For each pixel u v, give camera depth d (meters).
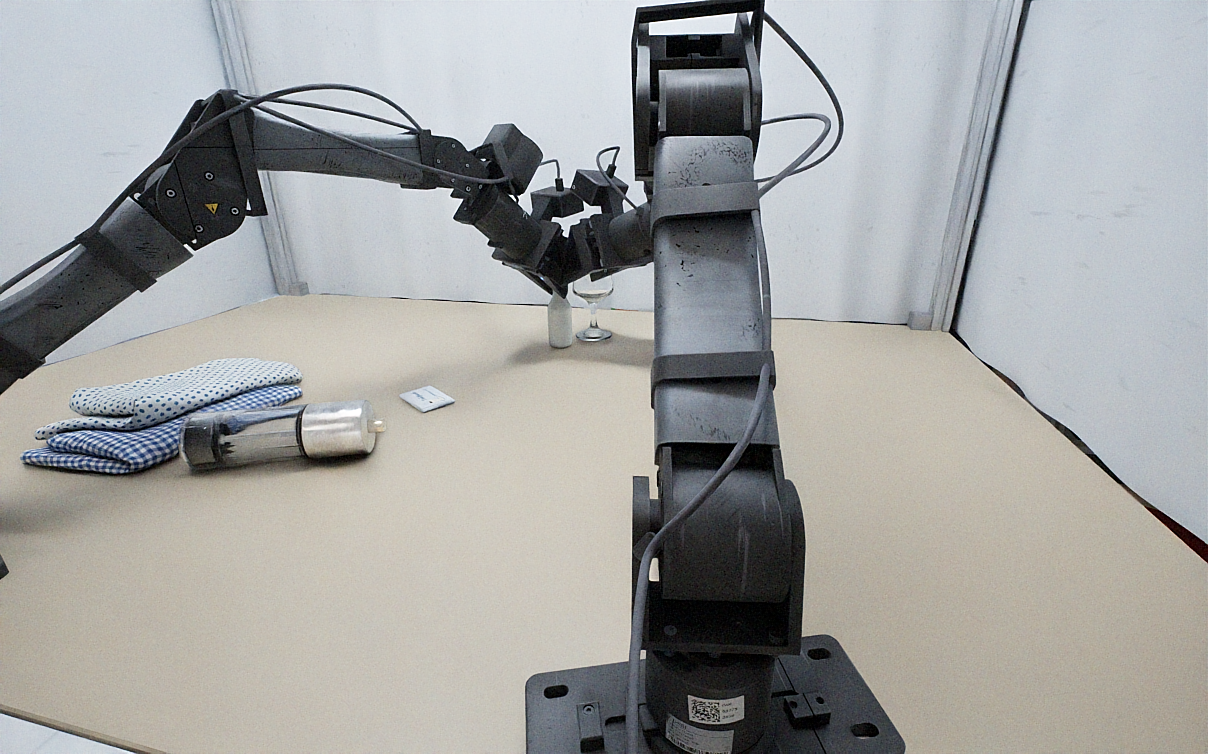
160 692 0.318
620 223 0.717
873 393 0.702
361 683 0.322
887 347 0.866
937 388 0.714
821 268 0.982
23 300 0.421
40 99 0.805
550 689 0.308
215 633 0.357
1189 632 0.350
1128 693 0.311
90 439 0.550
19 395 0.725
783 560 0.236
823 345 0.879
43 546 0.440
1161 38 0.505
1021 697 0.309
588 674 0.314
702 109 0.338
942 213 0.911
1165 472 0.464
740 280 0.307
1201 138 0.456
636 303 1.084
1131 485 0.498
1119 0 0.575
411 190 1.112
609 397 0.699
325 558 0.423
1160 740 0.286
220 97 0.468
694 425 0.264
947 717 0.299
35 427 0.637
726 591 0.245
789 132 0.917
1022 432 0.600
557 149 1.020
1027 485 0.505
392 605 0.378
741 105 0.336
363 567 0.413
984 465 0.538
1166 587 0.386
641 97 0.340
